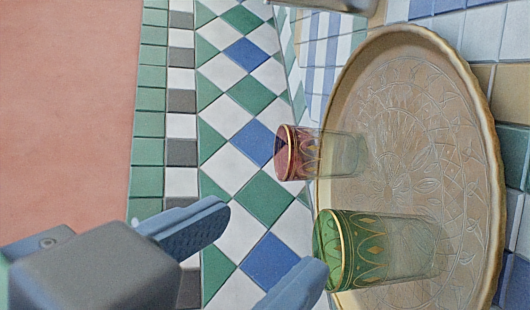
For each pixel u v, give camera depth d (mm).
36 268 81
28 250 109
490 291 221
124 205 543
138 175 565
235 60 740
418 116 315
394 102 349
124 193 552
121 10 751
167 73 687
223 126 650
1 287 95
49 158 554
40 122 581
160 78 673
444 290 281
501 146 240
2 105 582
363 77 404
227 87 699
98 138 590
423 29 285
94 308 76
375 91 381
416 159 316
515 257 230
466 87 241
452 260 274
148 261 91
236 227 557
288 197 604
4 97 590
